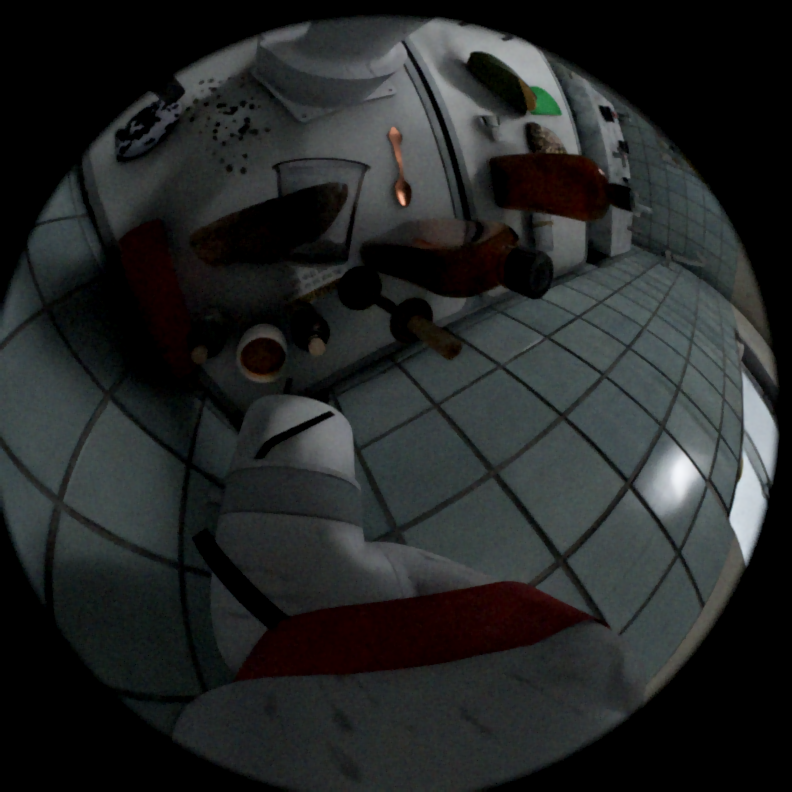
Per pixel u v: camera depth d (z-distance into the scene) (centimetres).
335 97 8.6
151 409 16.0
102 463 8.4
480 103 11.9
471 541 17.6
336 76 5.2
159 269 13.0
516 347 30.5
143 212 9.9
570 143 16.2
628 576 9.3
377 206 21.6
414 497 21.9
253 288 22.5
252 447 10.9
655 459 13.8
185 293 18.8
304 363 31.4
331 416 14.0
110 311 11.8
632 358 22.1
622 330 25.6
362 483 24.5
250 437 11.3
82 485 5.9
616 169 16.4
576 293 35.2
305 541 7.8
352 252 24.5
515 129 15.4
